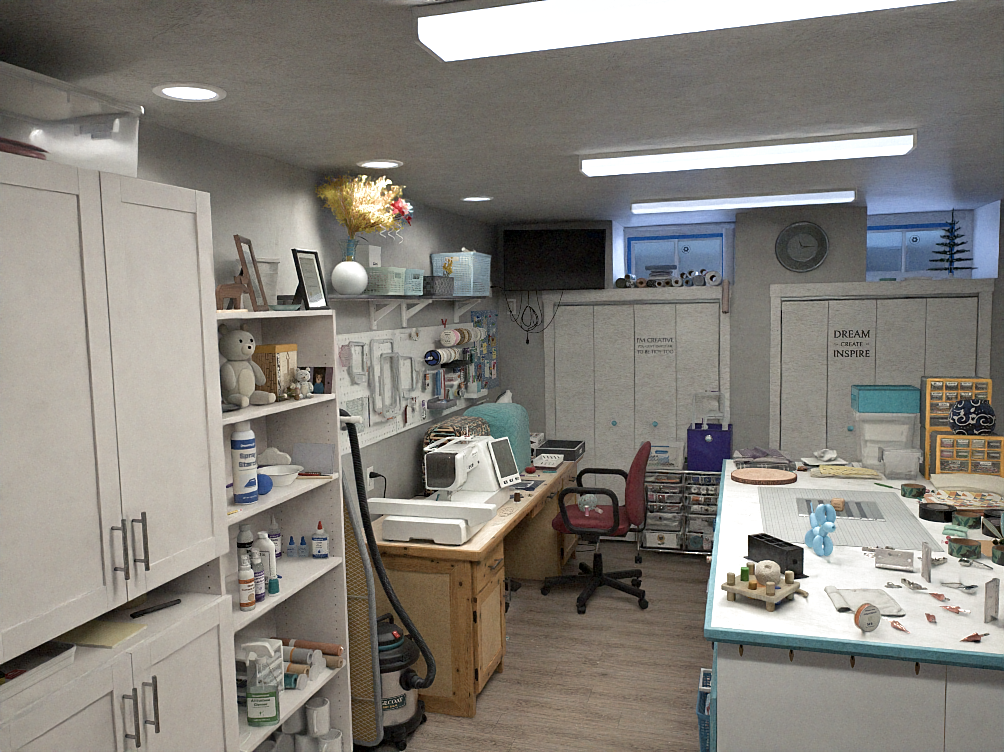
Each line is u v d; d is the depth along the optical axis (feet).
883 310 17.489
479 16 5.051
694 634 14.237
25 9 5.071
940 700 6.895
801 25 5.692
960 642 6.924
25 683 5.563
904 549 9.473
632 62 6.479
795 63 6.613
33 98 6.055
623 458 19.489
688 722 11.281
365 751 10.731
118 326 6.010
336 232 11.939
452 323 16.760
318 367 9.789
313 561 9.809
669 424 19.085
